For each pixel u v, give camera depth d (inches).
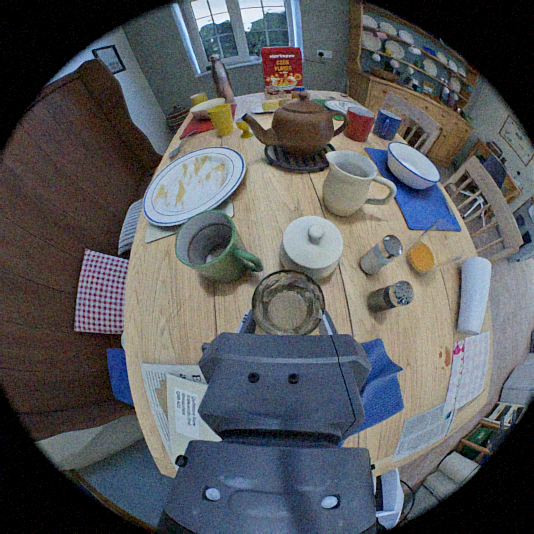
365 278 10.17
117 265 22.32
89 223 20.25
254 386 3.00
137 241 13.12
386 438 6.24
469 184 47.18
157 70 21.65
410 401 6.99
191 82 32.22
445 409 5.68
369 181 8.04
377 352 8.20
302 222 8.57
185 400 8.04
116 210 27.41
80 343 15.41
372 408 7.33
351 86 33.57
